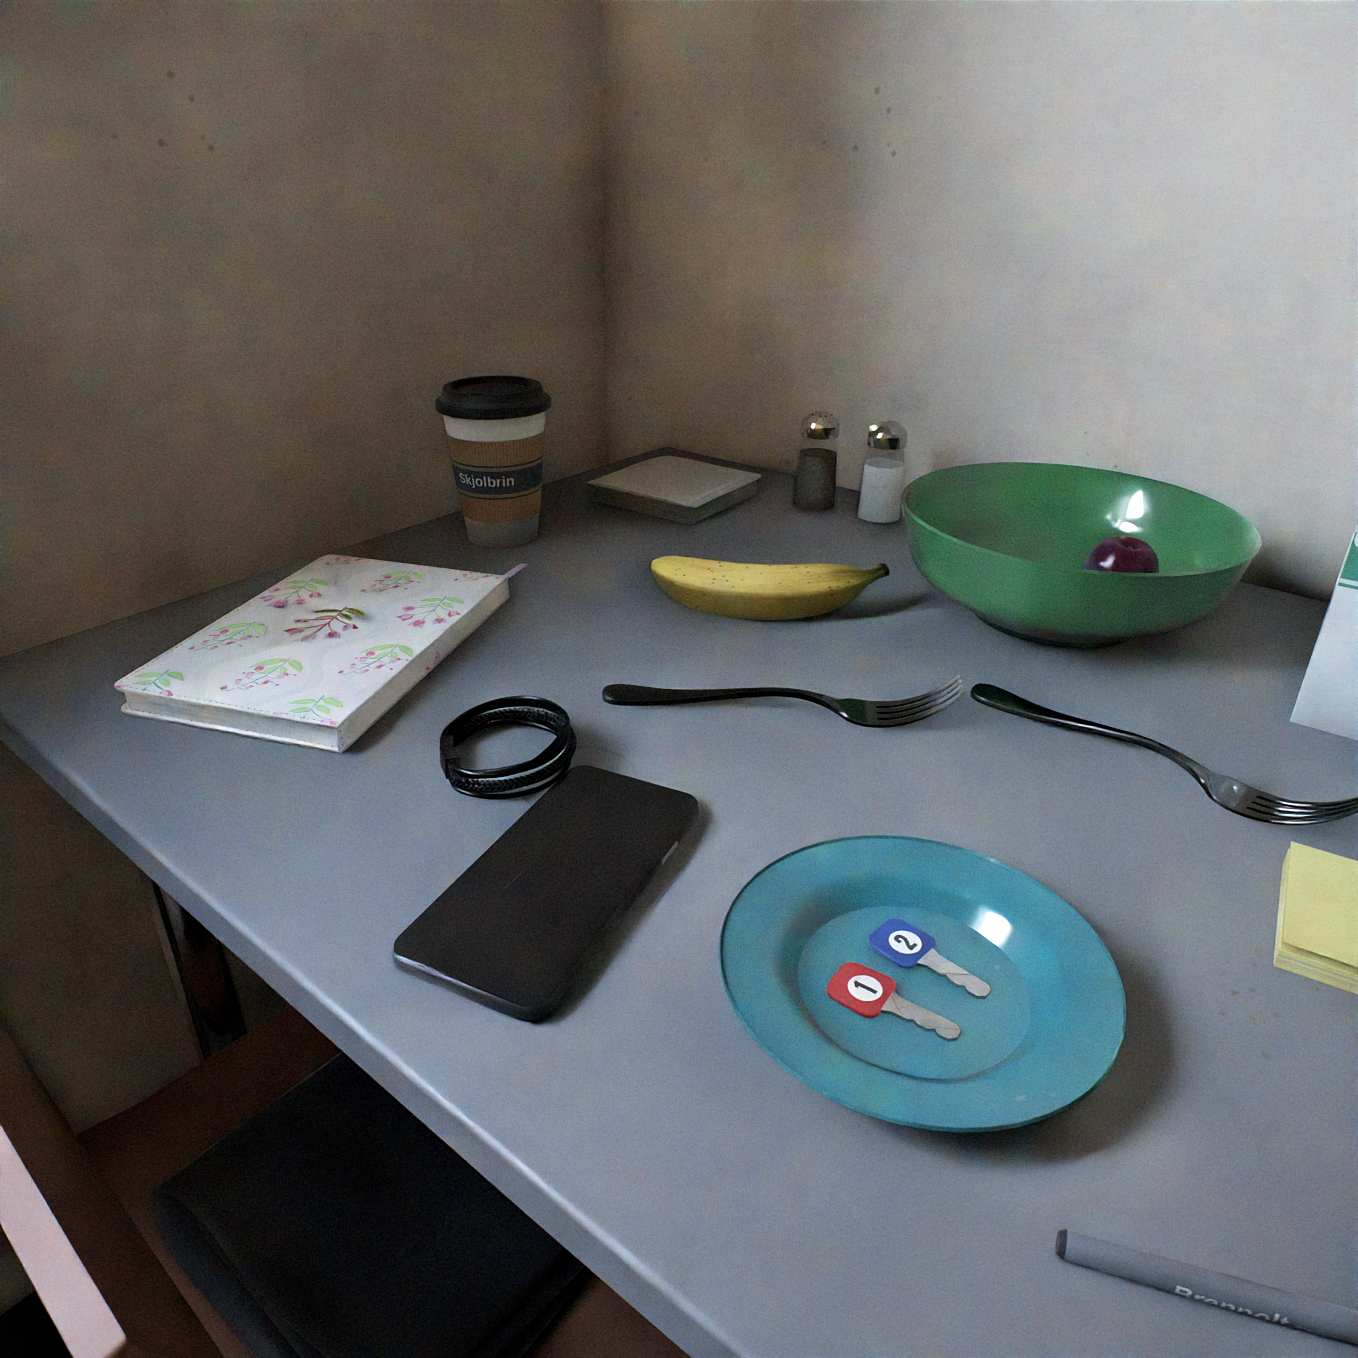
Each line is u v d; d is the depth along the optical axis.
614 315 1.063
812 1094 0.337
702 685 0.595
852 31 0.795
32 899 0.774
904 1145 0.320
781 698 0.582
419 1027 0.361
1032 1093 0.318
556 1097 0.335
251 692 0.545
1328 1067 0.347
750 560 0.777
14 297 0.641
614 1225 0.295
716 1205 0.301
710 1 0.863
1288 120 0.636
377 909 0.417
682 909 0.420
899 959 0.385
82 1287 0.227
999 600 0.603
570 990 0.378
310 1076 0.670
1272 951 0.399
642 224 0.996
